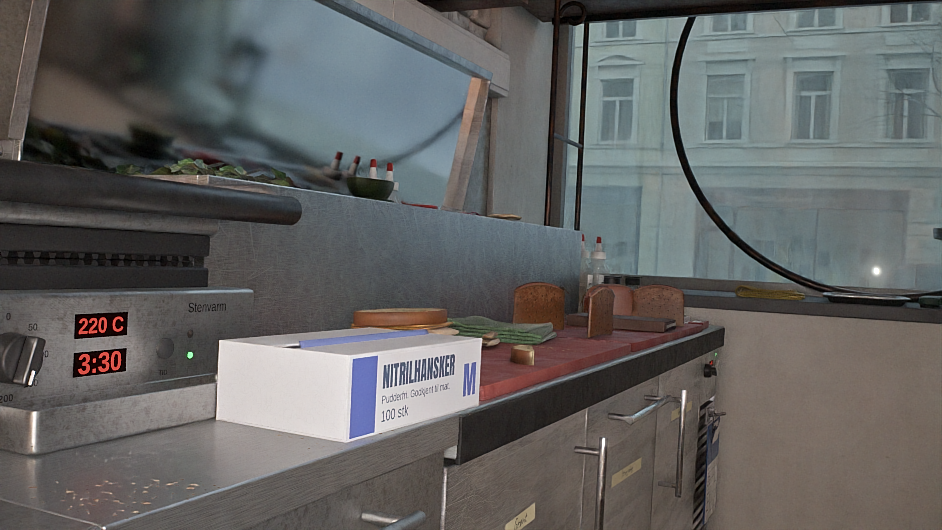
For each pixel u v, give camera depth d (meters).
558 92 2.921
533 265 1.816
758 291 2.204
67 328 0.619
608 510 1.322
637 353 1.404
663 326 1.663
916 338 2.012
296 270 1.077
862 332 2.062
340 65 1.667
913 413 2.013
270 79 1.499
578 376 1.111
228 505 0.512
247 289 0.802
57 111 1.139
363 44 1.717
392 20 1.887
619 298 1.934
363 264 1.217
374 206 1.236
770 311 2.150
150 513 0.455
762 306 2.158
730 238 2.570
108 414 0.606
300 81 1.572
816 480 2.103
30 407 0.592
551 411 1.019
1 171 0.507
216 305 0.761
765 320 2.158
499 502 0.924
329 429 0.654
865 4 2.316
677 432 1.771
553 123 2.416
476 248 1.555
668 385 1.667
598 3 2.524
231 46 1.396
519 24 2.620
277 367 0.677
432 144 2.062
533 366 1.045
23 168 0.523
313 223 1.105
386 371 0.689
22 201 0.530
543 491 1.049
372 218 1.232
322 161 1.691
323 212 1.123
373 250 1.239
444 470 0.807
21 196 0.524
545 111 2.856
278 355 0.677
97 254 0.685
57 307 0.611
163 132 1.313
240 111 1.452
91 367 0.640
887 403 2.037
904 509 2.019
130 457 0.568
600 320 1.503
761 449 2.159
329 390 0.654
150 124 1.286
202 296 0.745
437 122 2.058
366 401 0.667
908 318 2.016
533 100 2.754
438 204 2.163
